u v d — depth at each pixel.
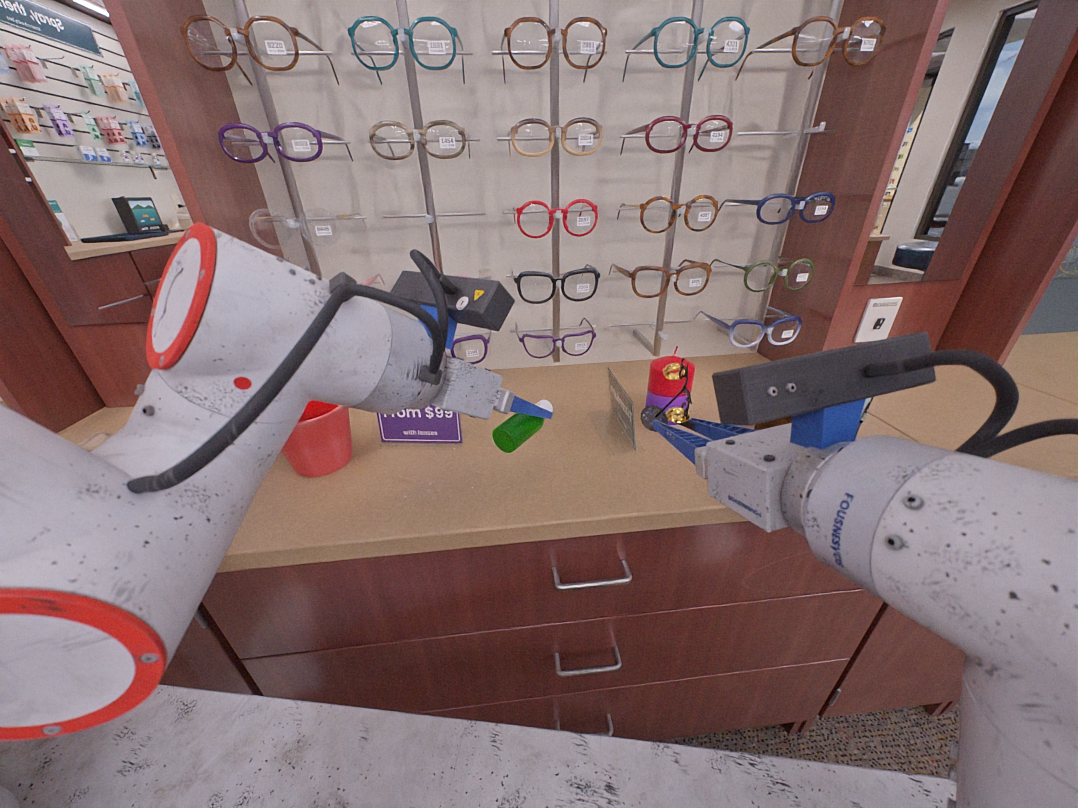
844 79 0.653
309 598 0.528
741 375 0.206
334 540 0.457
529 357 0.877
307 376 0.239
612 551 0.544
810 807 0.285
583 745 0.319
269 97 0.527
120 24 0.450
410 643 0.593
